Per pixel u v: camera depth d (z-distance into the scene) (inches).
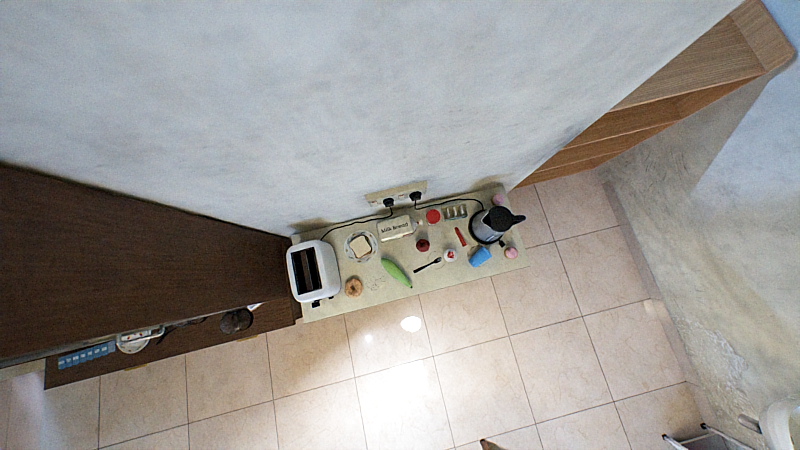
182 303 26.29
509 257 48.63
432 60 16.92
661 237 72.07
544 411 72.96
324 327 77.40
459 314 78.36
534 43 17.68
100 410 72.61
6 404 72.89
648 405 73.44
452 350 76.20
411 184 39.60
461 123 25.70
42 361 72.41
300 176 28.39
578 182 87.61
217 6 11.16
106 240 20.98
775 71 45.69
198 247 29.98
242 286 35.97
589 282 80.57
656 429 72.20
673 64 45.43
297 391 73.74
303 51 14.11
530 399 73.58
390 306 78.76
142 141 17.74
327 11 12.41
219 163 22.36
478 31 15.61
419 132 25.41
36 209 17.42
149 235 24.57
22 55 11.27
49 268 17.36
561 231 83.98
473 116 24.96
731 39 46.58
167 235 26.43
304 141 22.22
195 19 11.44
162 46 12.19
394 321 77.84
